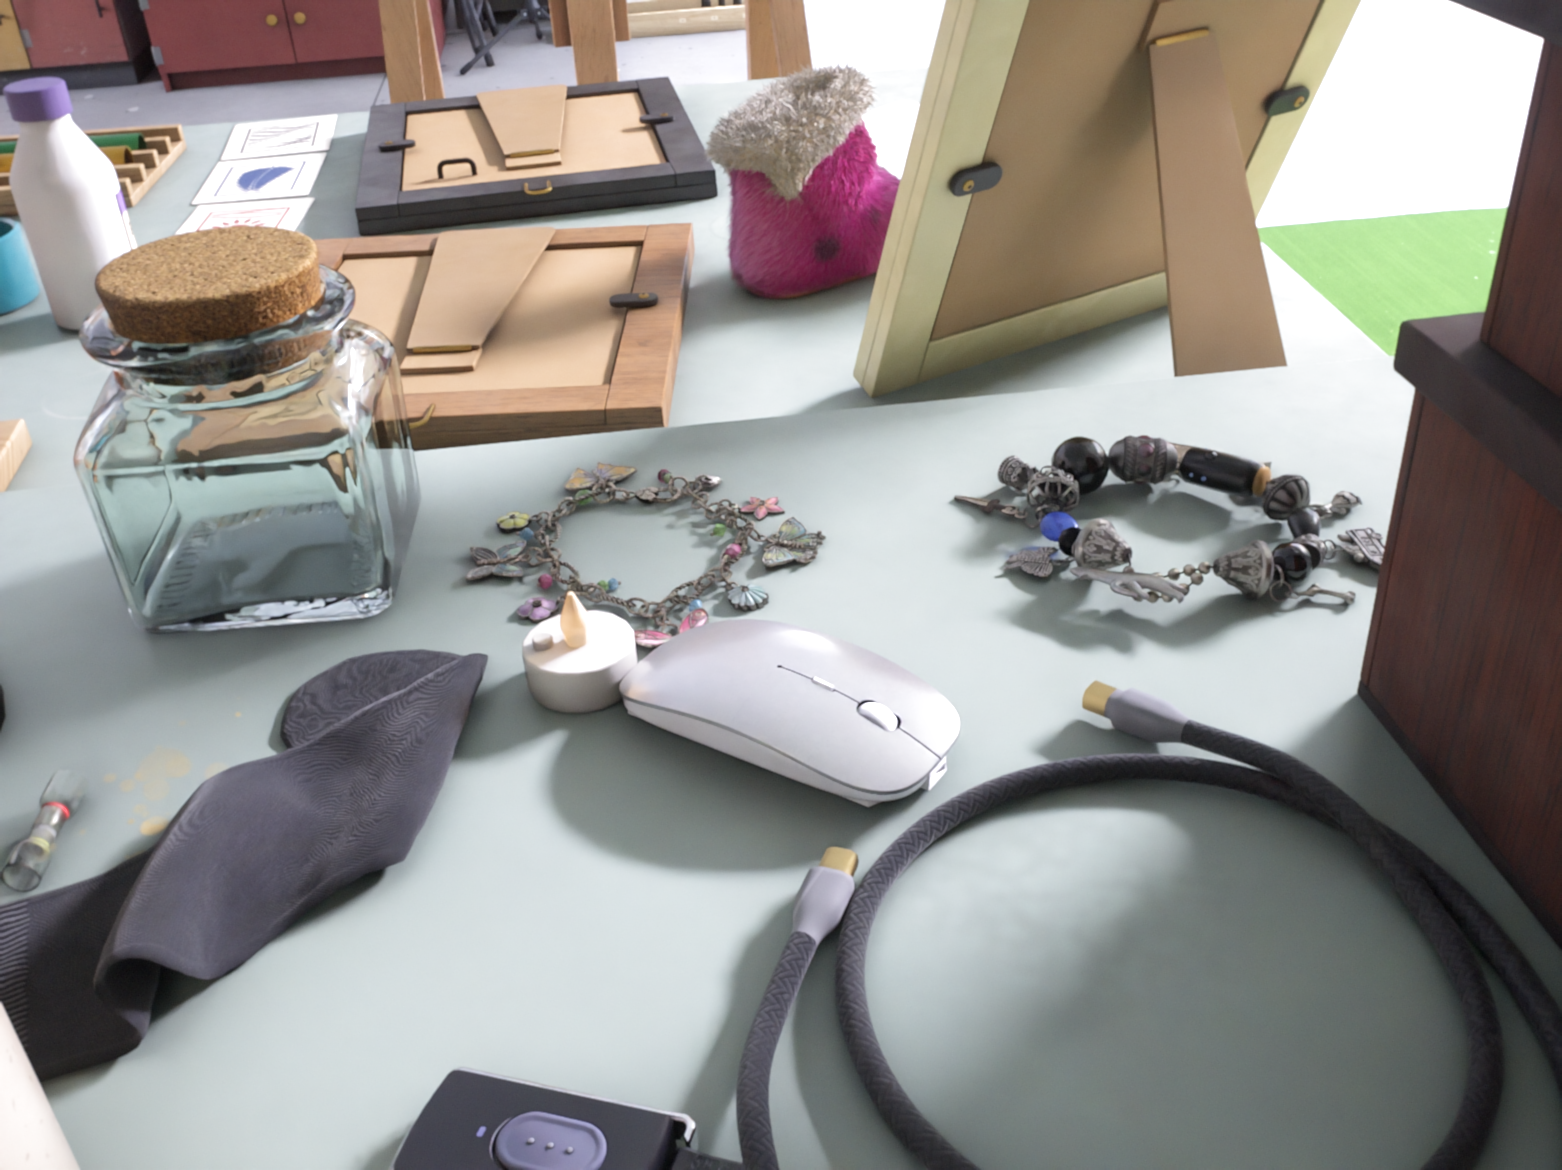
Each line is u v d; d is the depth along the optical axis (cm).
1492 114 389.1
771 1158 33.7
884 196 92.2
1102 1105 36.4
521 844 45.2
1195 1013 38.6
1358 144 374.0
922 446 65.2
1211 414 66.4
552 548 58.8
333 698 51.4
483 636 54.6
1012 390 79.6
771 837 44.9
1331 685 49.7
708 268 96.6
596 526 60.8
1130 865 43.2
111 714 51.7
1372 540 56.2
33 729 51.2
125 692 52.8
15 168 88.1
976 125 67.6
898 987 39.8
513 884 43.8
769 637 49.3
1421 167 357.3
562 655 50.4
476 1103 35.9
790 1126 36.3
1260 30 73.2
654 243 95.0
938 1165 34.4
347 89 467.8
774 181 86.8
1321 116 394.9
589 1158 34.4
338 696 51.4
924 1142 34.8
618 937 41.8
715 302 91.8
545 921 42.5
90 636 55.9
